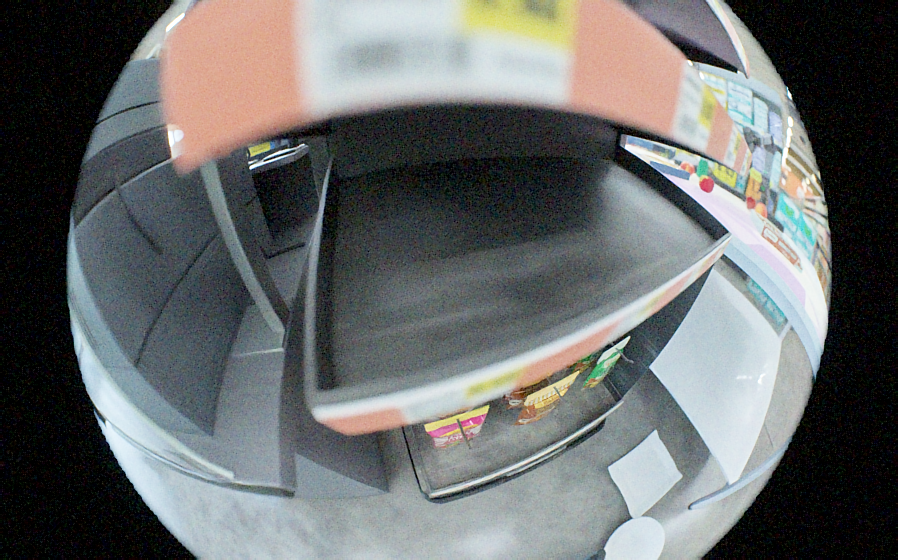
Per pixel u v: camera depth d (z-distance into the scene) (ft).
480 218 0.877
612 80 0.182
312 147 0.993
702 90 0.195
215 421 0.498
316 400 0.322
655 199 1.153
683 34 0.404
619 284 0.654
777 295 0.551
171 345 0.414
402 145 1.182
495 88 0.173
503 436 1.892
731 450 0.757
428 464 1.705
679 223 0.974
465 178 1.121
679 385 1.754
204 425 0.431
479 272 0.687
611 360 1.643
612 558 0.750
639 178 1.385
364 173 1.200
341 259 0.720
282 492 0.399
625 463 1.738
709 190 1.804
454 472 1.639
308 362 0.368
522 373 0.435
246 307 1.008
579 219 0.903
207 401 0.506
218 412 0.533
